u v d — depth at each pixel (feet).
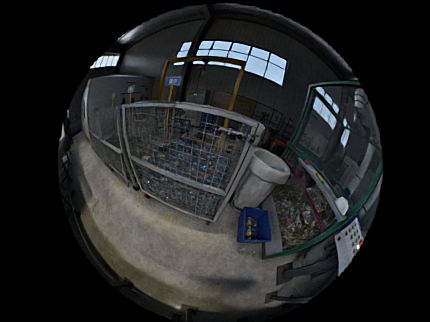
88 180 1.580
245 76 9.474
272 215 3.275
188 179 1.999
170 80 2.579
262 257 2.268
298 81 7.311
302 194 2.795
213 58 4.481
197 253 2.198
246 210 3.562
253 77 9.315
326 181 1.323
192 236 2.688
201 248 2.393
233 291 1.039
